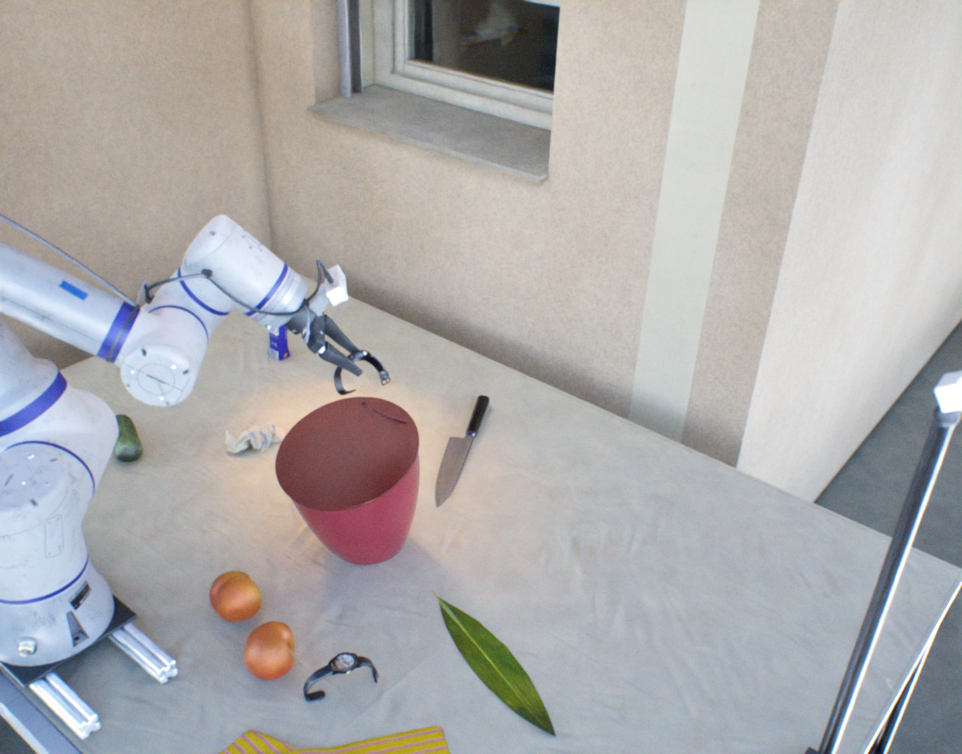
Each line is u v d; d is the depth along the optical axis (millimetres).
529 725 1464
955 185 3098
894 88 2156
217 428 2099
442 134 2449
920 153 2569
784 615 1683
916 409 3652
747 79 1855
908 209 2693
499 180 2347
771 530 1878
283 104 2732
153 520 1832
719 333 2129
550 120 2459
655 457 2070
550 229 2309
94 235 2531
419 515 1875
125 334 1313
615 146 2101
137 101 2490
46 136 2330
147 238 2665
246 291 1418
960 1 2335
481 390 2274
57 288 1281
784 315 2114
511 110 2524
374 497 1569
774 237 1953
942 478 3282
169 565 1729
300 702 1484
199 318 1410
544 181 2262
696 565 1784
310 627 1616
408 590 1699
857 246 2397
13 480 1407
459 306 2616
